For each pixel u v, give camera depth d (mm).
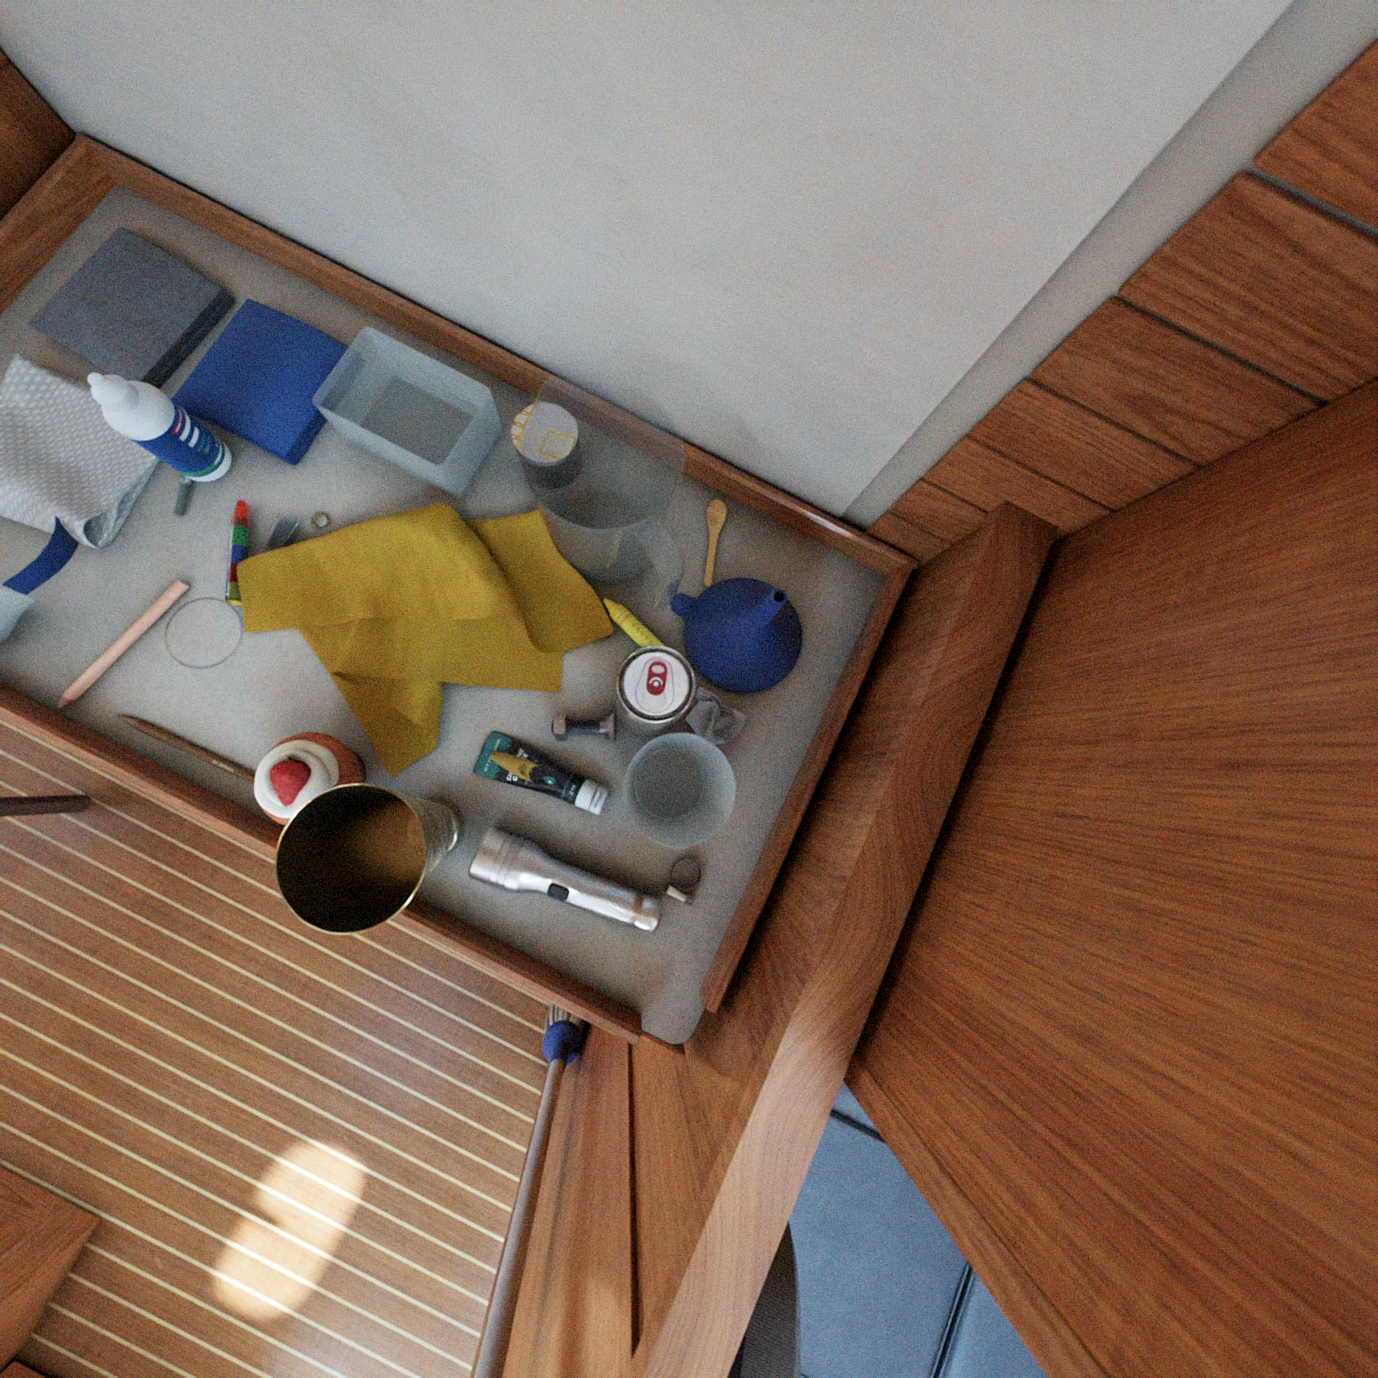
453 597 492
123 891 1202
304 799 406
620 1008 452
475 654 496
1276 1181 151
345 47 320
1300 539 233
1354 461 227
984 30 200
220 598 490
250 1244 1116
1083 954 235
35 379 495
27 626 474
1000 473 380
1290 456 257
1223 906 194
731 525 540
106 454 497
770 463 489
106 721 467
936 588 461
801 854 457
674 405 478
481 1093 1193
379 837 428
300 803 406
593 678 505
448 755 484
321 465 518
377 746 479
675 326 396
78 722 465
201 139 451
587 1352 374
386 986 1212
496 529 508
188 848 1226
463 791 480
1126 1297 168
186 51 377
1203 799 219
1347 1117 144
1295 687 207
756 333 368
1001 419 341
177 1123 1140
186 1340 1083
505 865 432
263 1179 1136
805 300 330
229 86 387
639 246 349
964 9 197
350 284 517
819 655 526
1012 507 399
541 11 258
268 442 499
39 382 497
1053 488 370
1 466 469
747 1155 316
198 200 514
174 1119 1141
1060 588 377
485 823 477
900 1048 309
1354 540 212
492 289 452
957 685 373
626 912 445
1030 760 323
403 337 546
